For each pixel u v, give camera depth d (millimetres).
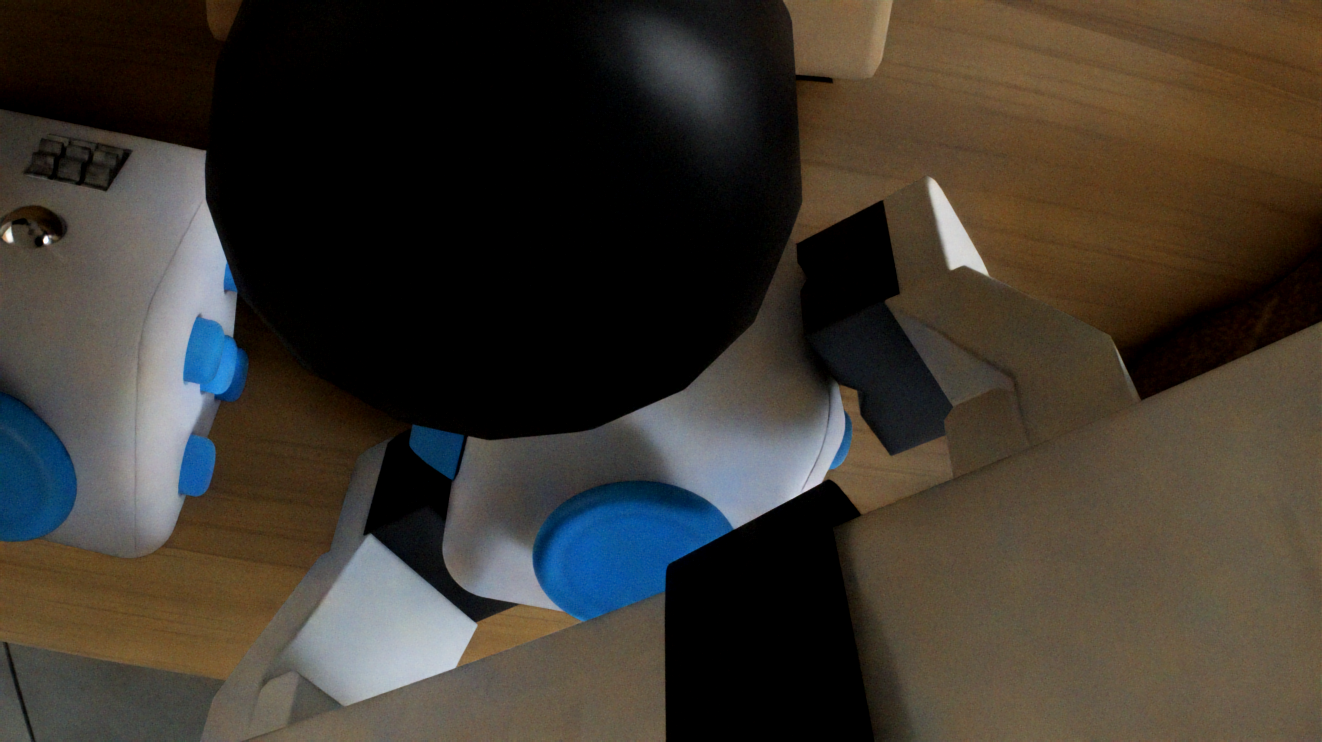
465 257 51
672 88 50
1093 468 70
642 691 78
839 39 102
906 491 159
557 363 56
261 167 52
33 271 101
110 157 115
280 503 158
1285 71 123
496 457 110
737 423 108
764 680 70
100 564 165
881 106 126
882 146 128
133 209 112
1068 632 63
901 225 112
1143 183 131
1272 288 139
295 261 53
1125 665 60
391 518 129
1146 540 64
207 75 121
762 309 118
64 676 1349
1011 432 86
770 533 82
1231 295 141
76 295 101
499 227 51
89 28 118
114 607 171
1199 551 62
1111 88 124
